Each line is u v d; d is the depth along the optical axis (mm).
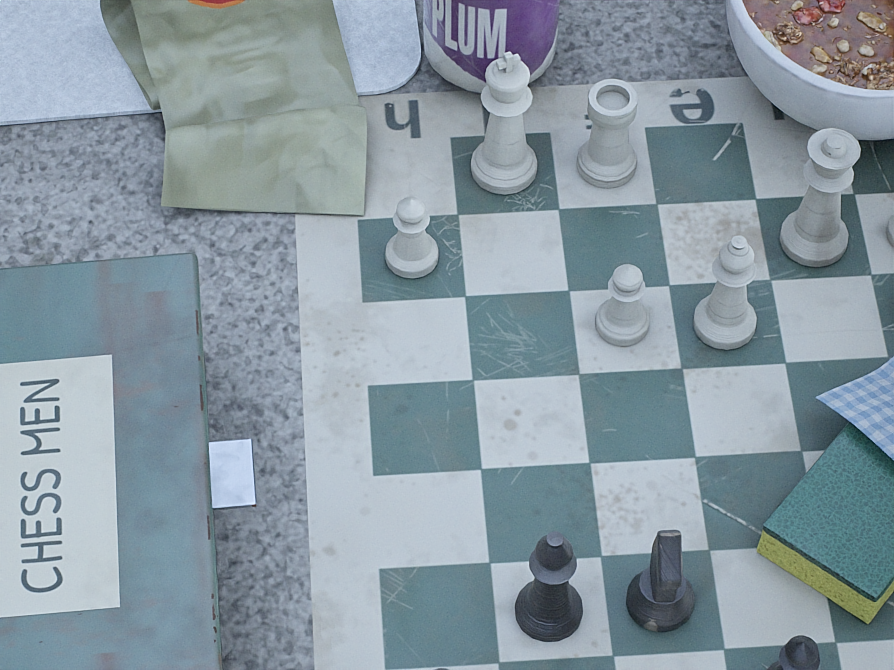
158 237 1083
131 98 1125
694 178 1098
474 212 1088
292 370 1041
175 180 1077
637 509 999
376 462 1014
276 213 1090
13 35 1148
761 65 1069
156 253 1077
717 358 1042
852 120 1063
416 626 970
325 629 969
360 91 1126
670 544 931
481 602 975
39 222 1088
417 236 1052
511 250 1076
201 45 1122
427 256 1064
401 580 982
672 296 1061
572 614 961
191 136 1074
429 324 1053
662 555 932
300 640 967
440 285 1065
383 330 1052
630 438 1019
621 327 1040
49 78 1132
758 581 980
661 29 1150
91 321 966
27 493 920
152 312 968
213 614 891
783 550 972
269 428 1024
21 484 922
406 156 1107
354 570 984
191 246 1079
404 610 974
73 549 906
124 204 1093
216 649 882
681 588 959
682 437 1019
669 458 1013
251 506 923
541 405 1029
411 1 1158
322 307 1059
